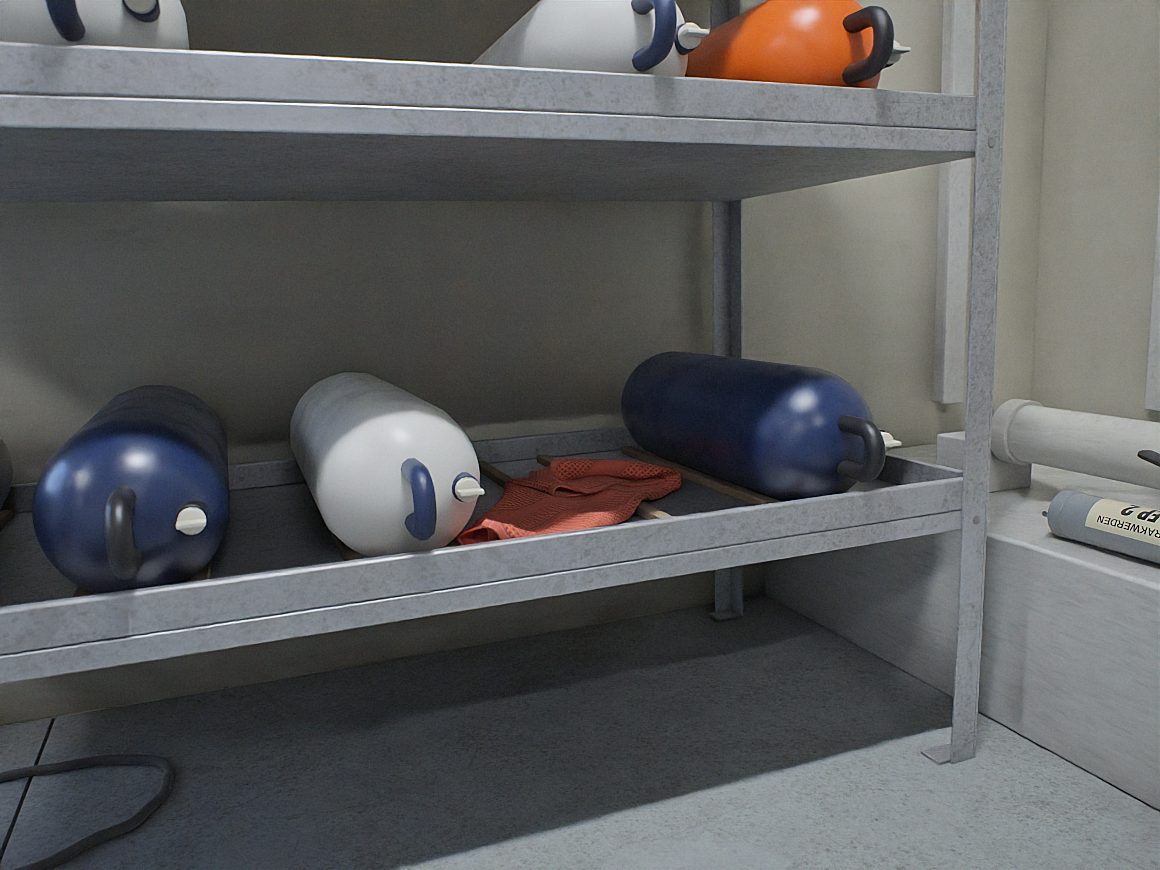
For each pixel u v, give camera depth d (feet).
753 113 2.682
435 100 2.342
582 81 2.478
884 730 3.631
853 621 4.471
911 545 4.032
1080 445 3.730
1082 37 5.236
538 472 4.045
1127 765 3.098
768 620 4.852
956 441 4.334
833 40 2.875
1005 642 3.569
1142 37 4.894
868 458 2.962
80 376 3.820
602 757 3.502
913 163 3.257
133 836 3.066
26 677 2.182
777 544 2.936
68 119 2.048
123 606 2.241
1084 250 5.363
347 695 4.112
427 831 3.055
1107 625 3.129
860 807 3.108
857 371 5.289
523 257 4.455
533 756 3.526
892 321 5.330
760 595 5.239
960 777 3.268
